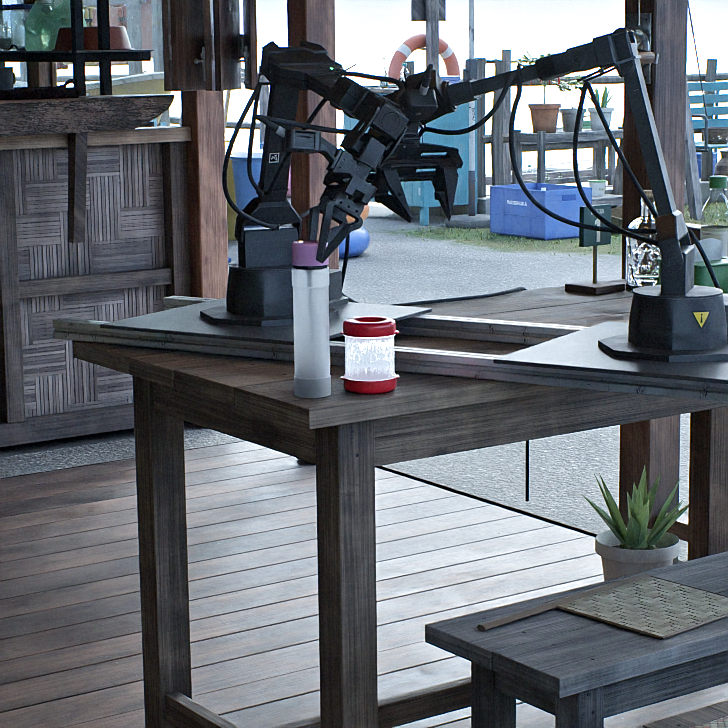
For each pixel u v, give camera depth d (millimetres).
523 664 2286
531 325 2828
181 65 5444
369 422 2487
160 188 5741
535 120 12144
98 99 5347
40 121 5243
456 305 3265
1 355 5471
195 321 2874
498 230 11390
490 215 11435
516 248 10660
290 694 3448
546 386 2592
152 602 2980
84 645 3742
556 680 2236
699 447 3664
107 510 4822
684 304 2490
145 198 5710
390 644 3723
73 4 5642
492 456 5378
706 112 12272
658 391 2415
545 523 4633
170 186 5695
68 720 3329
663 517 3895
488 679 2439
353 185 2366
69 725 3305
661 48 3966
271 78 2685
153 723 3027
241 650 3699
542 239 11068
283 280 2852
